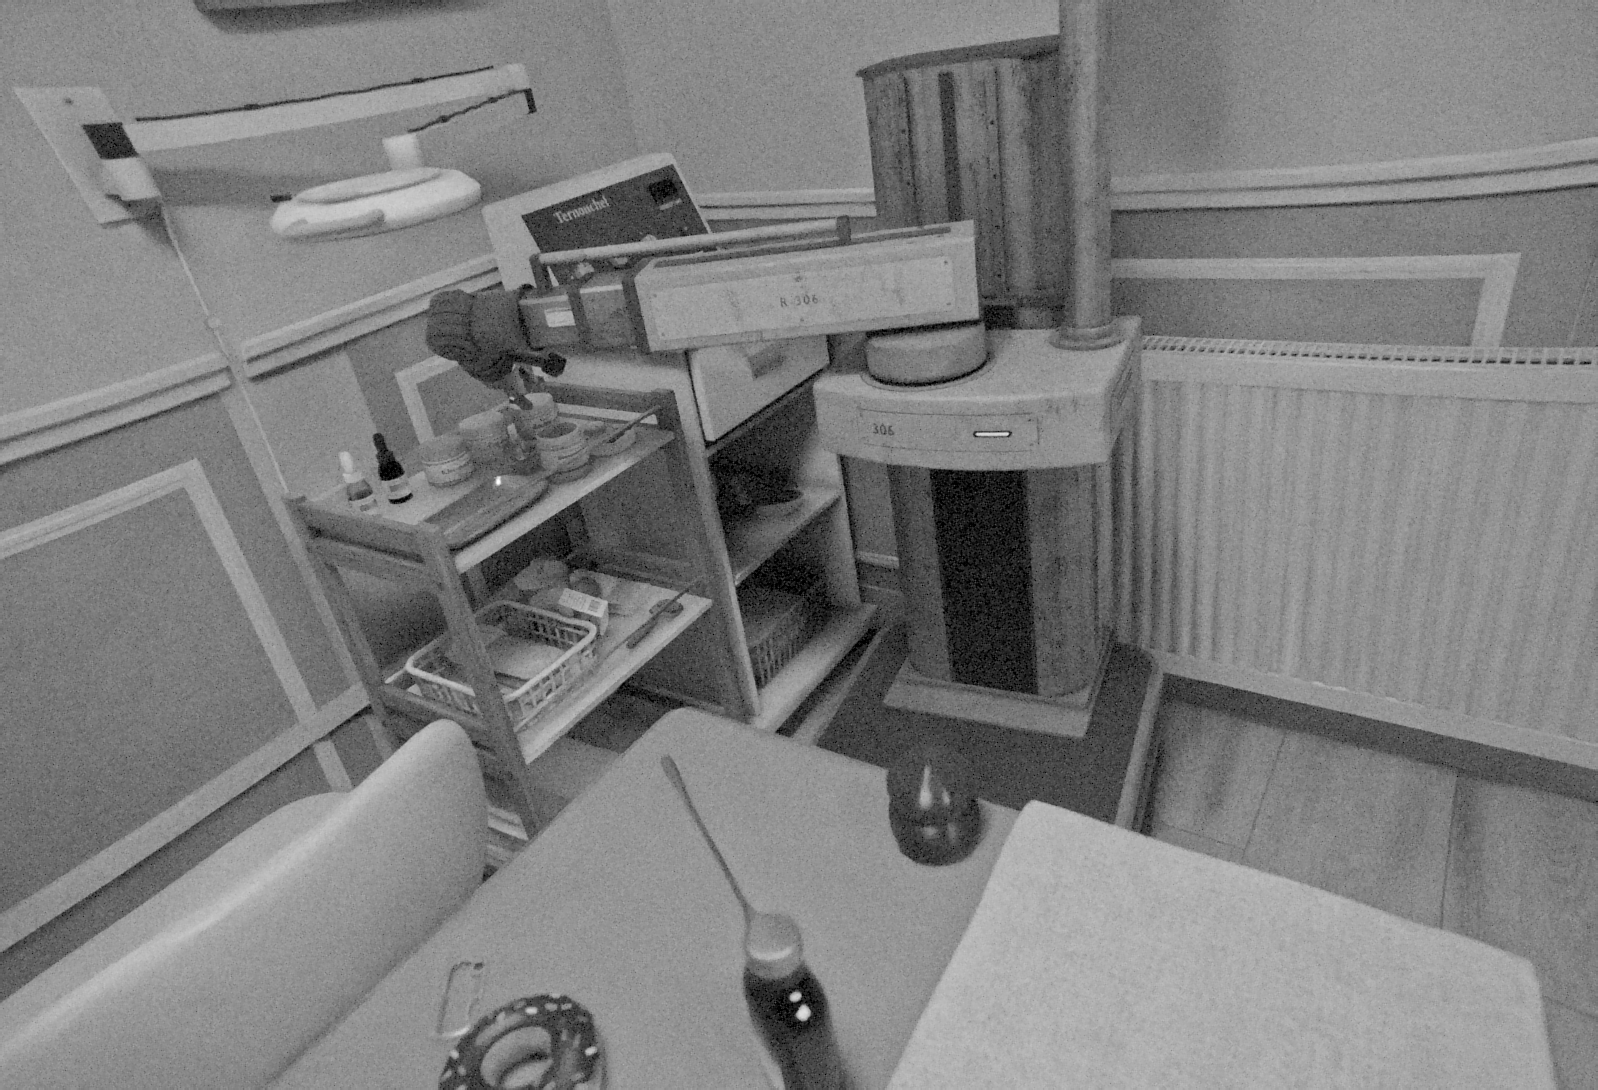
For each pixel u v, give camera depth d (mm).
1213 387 1534
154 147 1281
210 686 1488
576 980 728
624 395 1571
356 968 937
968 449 1144
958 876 759
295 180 1488
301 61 1475
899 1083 620
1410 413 1409
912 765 767
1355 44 1339
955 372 1160
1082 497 1422
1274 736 1828
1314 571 1584
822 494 2047
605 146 1968
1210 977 654
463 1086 628
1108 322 1201
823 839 811
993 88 1177
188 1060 851
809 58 1751
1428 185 1353
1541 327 1372
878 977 694
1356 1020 621
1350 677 1635
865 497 2139
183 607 1441
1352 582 1566
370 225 914
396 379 1662
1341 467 1494
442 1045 700
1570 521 1374
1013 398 1101
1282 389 1482
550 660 1503
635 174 1843
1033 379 1135
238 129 1333
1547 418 1331
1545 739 1524
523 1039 664
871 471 2096
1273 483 1554
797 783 873
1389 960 651
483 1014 716
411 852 976
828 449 1259
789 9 1730
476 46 1704
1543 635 1457
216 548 1463
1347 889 1532
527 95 1573
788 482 2120
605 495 1858
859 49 1695
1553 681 1480
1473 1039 608
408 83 1466
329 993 921
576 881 811
